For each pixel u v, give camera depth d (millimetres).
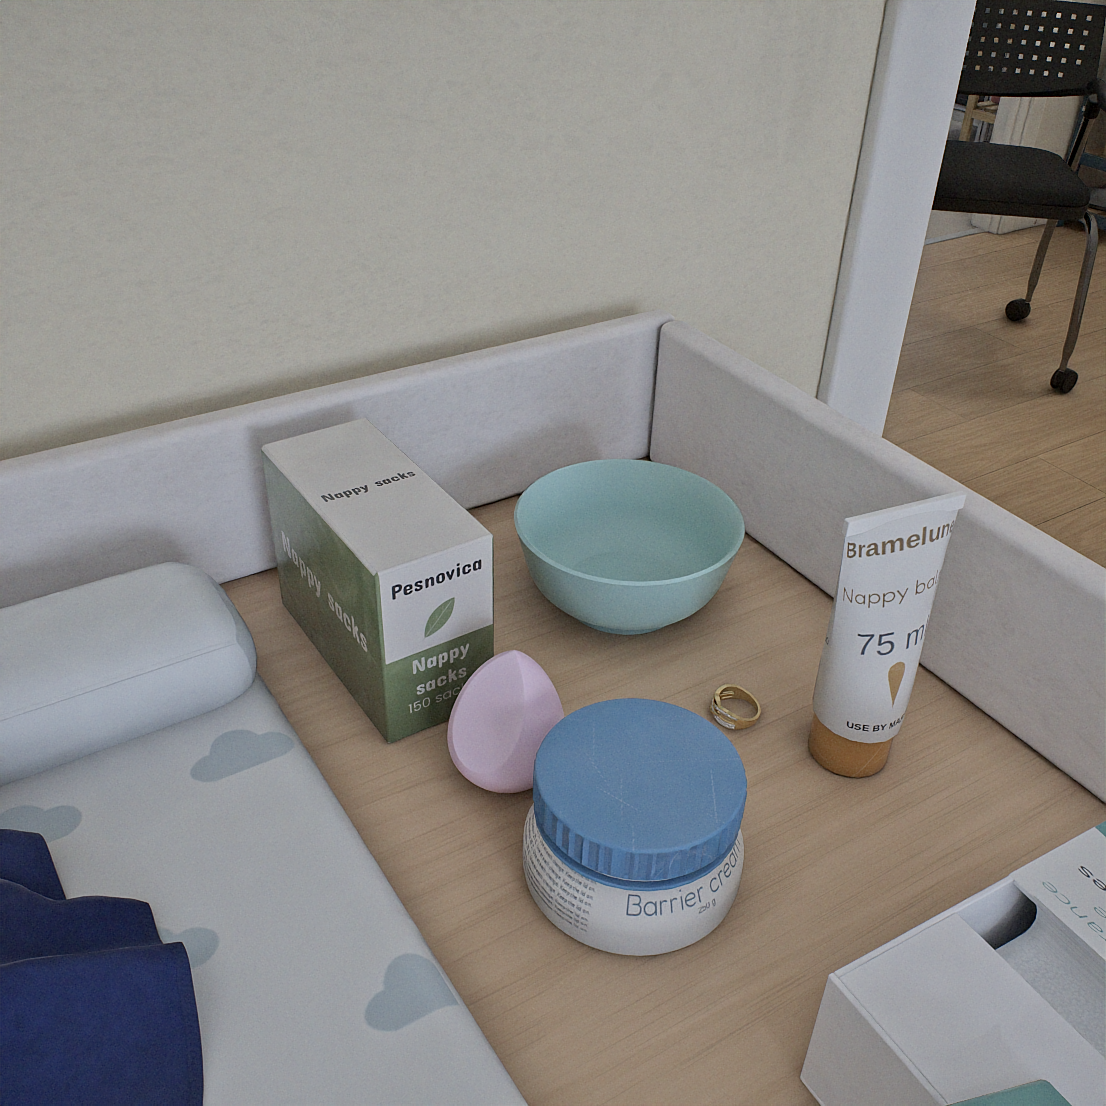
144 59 438
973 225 3789
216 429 489
